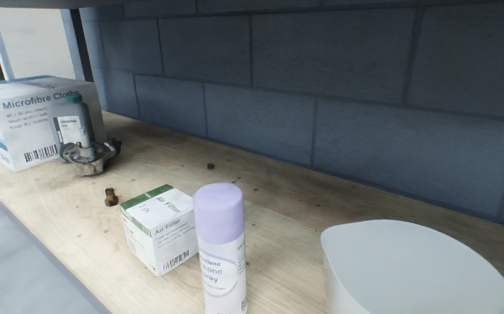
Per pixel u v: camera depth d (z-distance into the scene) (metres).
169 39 1.150
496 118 0.617
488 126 0.626
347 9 0.728
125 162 0.949
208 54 1.050
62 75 2.687
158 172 0.879
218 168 0.893
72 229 0.641
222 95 1.068
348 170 0.855
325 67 0.805
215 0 0.961
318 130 0.876
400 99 0.715
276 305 0.456
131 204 0.545
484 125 0.630
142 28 1.231
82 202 0.739
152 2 1.146
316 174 0.842
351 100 0.792
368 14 0.702
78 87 1.003
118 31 1.342
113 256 0.562
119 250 0.577
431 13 0.627
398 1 0.659
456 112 0.656
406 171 0.756
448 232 0.599
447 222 0.629
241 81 0.996
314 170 0.926
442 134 0.682
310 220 0.649
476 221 0.630
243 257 0.404
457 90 0.640
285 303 0.459
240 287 0.412
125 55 1.364
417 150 0.725
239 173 0.860
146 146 1.070
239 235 0.382
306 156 0.928
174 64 1.176
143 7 1.187
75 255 0.567
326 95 0.831
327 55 0.792
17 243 0.977
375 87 0.742
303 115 0.891
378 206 0.690
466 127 0.650
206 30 1.022
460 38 0.611
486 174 0.654
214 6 0.970
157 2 1.129
